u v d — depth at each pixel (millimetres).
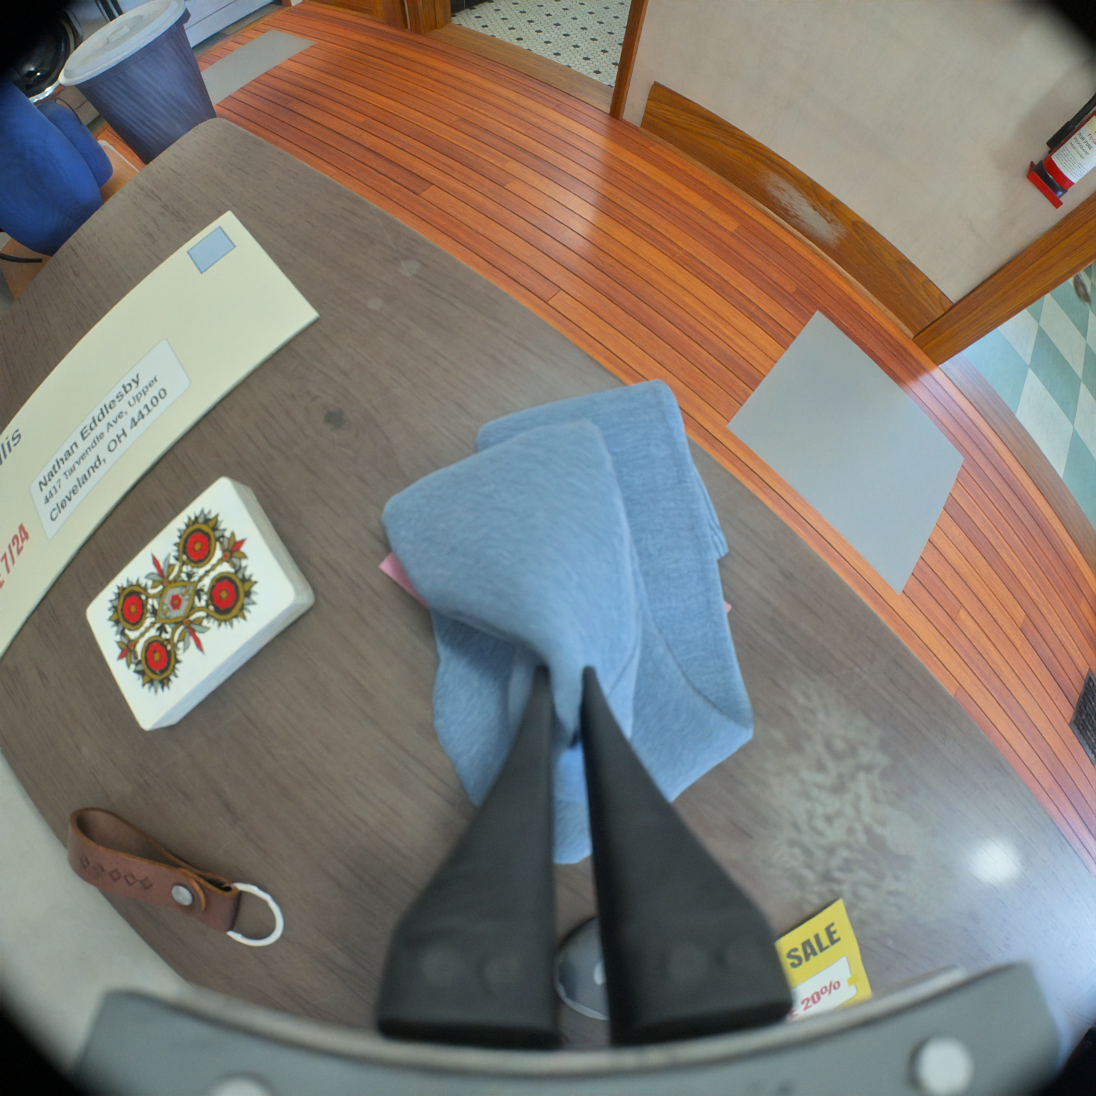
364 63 1216
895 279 1068
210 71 1190
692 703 146
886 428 1109
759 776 171
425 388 185
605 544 128
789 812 170
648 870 55
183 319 179
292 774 157
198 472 172
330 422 180
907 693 181
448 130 1166
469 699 159
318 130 1142
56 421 166
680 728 146
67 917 122
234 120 1139
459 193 1122
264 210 195
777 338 1121
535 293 1083
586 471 137
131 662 143
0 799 133
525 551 115
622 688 133
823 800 171
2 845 117
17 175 348
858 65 676
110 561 162
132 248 187
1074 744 1024
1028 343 1252
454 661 161
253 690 161
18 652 150
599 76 1265
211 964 137
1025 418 1186
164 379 174
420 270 194
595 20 1350
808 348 1125
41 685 149
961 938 163
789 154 1000
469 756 156
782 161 1027
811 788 172
